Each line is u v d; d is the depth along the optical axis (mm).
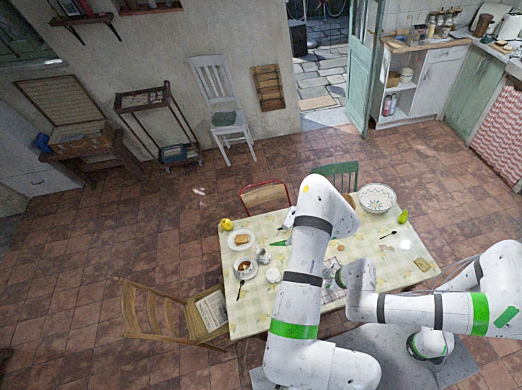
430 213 2410
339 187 2601
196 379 1629
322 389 429
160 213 2408
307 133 3127
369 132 3138
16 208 2360
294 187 2601
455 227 2312
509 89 2270
